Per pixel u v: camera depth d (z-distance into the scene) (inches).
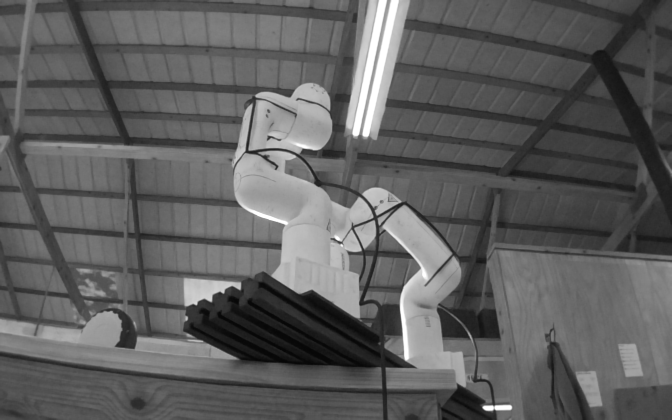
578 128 234.40
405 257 316.55
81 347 30.28
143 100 233.29
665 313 123.27
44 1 167.04
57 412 28.08
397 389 31.24
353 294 31.77
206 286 327.73
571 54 184.23
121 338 34.05
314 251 34.18
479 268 325.06
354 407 30.71
